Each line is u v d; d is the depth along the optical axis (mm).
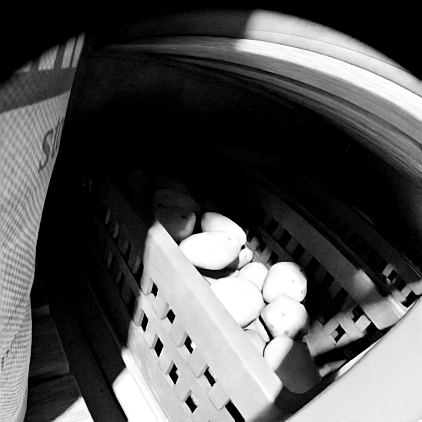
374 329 496
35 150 83
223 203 568
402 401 75
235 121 583
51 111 82
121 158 527
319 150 805
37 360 304
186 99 475
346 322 395
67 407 286
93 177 332
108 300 371
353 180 930
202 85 458
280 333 329
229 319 207
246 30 106
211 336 207
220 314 207
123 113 437
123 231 284
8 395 150
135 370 339
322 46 82
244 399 194
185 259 234
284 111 611
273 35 97
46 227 512
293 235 428
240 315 327
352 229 617
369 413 86
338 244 400
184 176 579
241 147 665
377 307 348
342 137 793
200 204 470
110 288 356
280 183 731
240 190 485
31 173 88
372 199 898
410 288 539
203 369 237
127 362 343
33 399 274
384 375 80
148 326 294
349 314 420
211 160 518
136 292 297
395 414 78
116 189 280
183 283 219
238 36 113
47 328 335
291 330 328
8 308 115
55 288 493
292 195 715
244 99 533
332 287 404
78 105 370
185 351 259
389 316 336
